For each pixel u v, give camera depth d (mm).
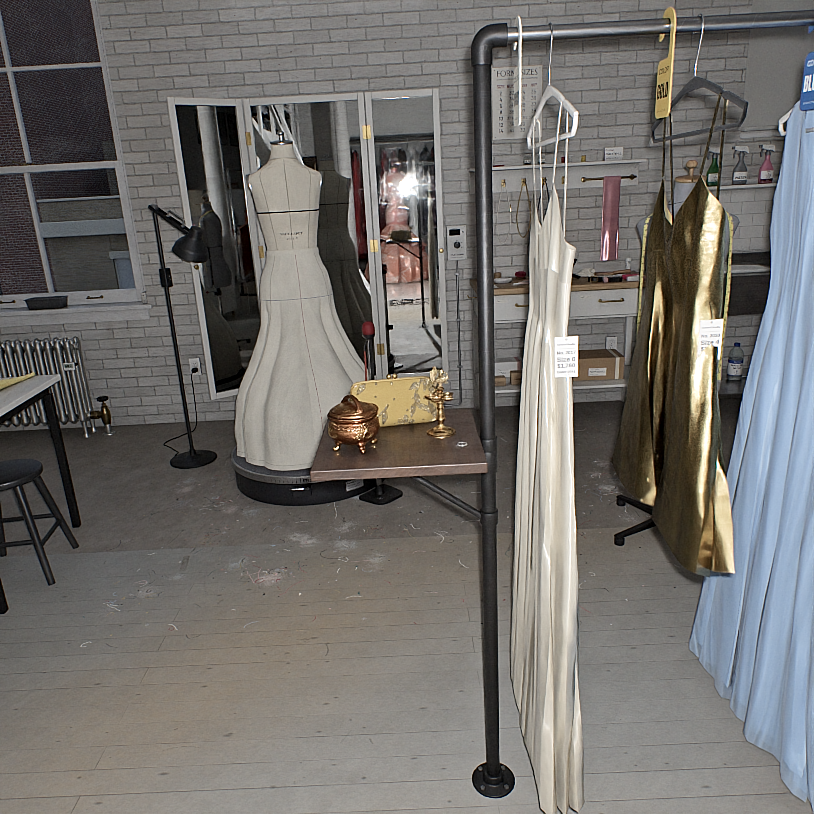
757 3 3989
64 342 4304
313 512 3265
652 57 4031
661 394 1524
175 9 3946
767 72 4101
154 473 3844
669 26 1208
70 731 1978
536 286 1411
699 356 1256
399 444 1407
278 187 3188
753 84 4121
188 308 4475
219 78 4057
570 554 1317
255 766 1821
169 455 4106
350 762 1817
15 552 3037
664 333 1466
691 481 1268
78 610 2572
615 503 3190
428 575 2679
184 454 4046
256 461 3383
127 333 4524
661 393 1523
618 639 2246
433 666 2166
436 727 1920
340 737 1903
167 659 2268
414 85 4073
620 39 4002
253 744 1895
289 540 3011
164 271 3641
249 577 2733
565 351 1236
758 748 1792
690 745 1813
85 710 2058
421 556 2820
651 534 2895
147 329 4516
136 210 4286
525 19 3968
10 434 4655
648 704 1962
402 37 3994
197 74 4050
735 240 4343
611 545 2825
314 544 2965
